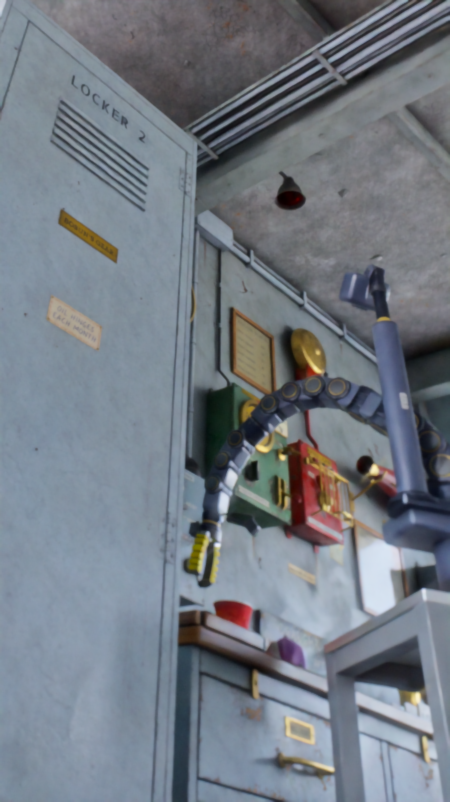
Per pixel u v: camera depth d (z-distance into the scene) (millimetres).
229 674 1272
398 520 1342
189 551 1757
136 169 1619
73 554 1065
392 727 1511
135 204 1558
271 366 2576
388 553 2571
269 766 1244
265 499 2059
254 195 2613
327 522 2259
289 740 1301
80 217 1413
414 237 2670
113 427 1230
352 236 2706
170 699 1071
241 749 1219
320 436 2608
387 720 1496
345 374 2936
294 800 1249
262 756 1243
